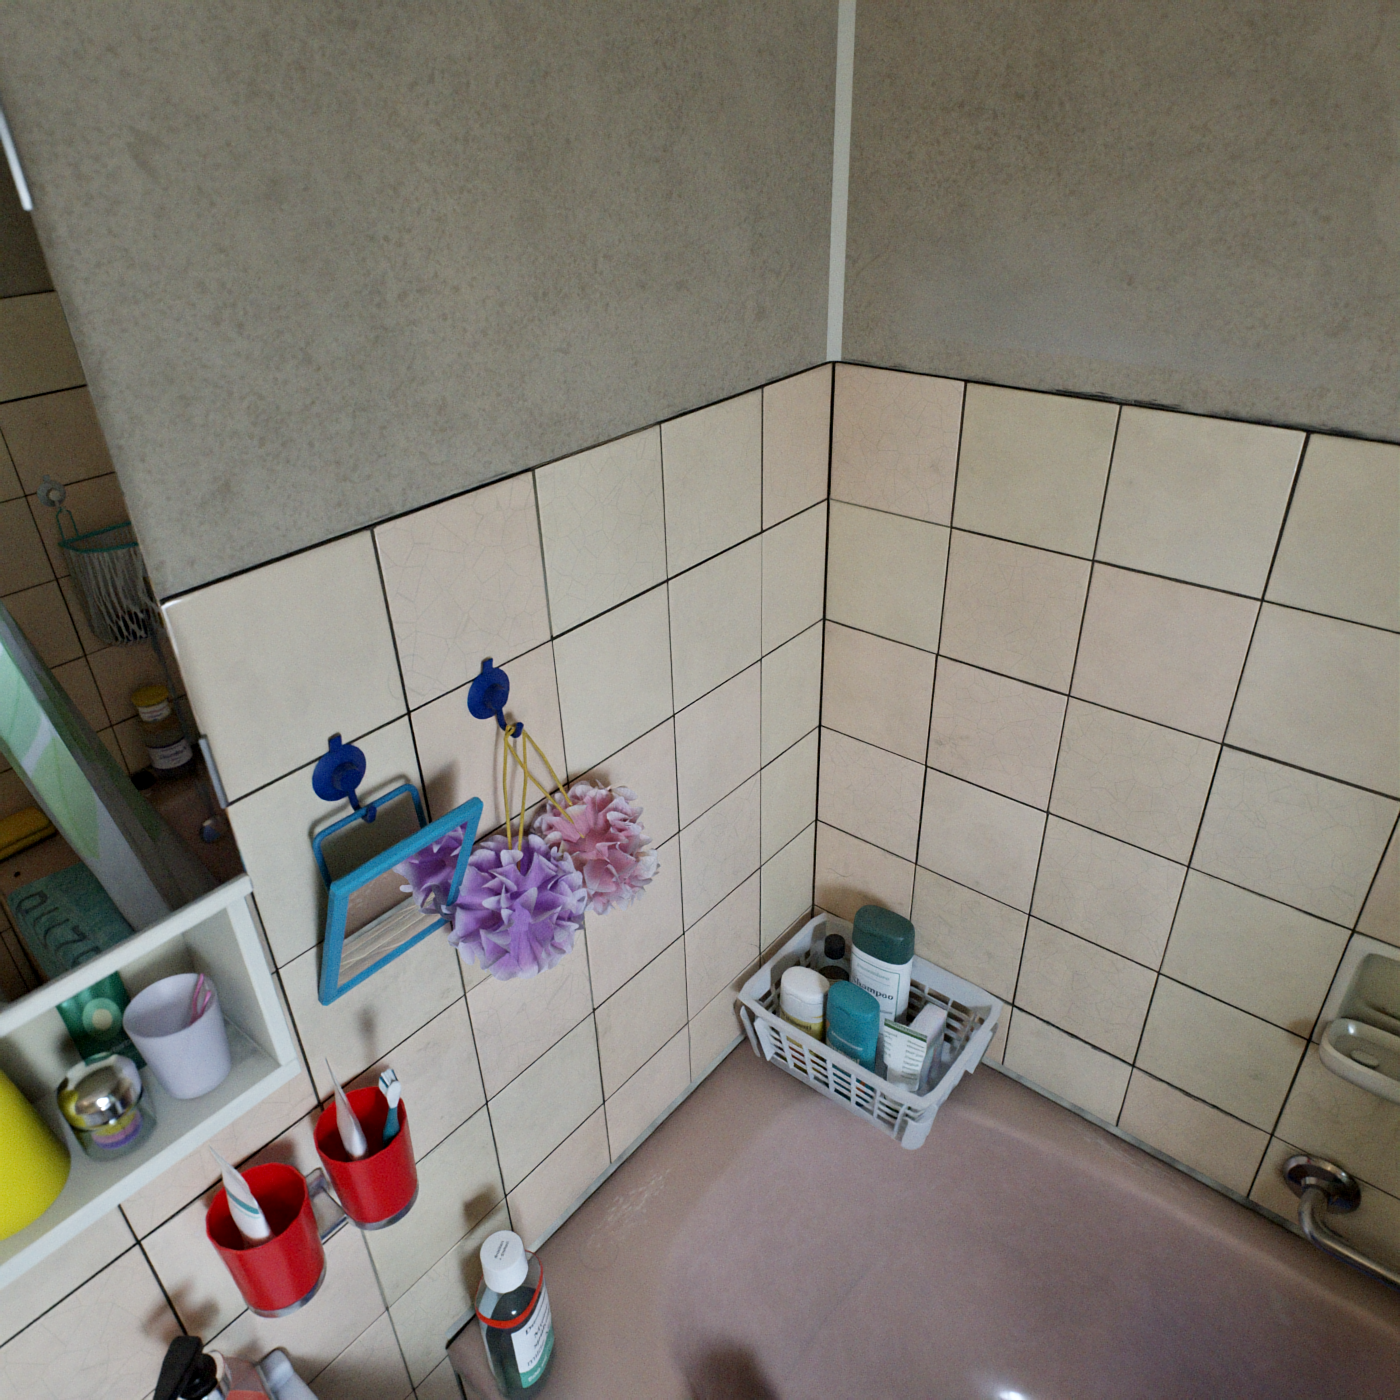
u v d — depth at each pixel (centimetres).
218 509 64.1
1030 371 97.8
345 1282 95.4
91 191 53.7
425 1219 101.7
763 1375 124.2
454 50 66.7
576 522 87.9
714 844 122.5
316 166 62.2
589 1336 110.2
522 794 87.9
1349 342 80.7
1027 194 91.5
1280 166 78.9
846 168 101.1
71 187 52.9
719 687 113.0
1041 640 108.1
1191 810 105.1
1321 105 75.9
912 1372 137.0
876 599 119.7
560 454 84.8
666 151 83.5
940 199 96.6
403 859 73.2
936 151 95.0
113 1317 76.3
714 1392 115.5
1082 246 90.3
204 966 69.7
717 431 98.8
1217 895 107.1
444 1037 95.5
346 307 66.5
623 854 91.6
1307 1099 110.3
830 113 98.0
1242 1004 110.6
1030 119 88.8
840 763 134.3
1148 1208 122.6
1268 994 108.1
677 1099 135.2
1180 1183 123.2
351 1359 99.6
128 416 58.4
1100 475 97.0
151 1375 80.9
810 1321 130.8
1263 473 88.0
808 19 91.6
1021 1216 133.8
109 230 54.8
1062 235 91.0
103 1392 77.7
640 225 83.8
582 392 84.6
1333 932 100.7
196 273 58.8
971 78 90.5
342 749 76.0
